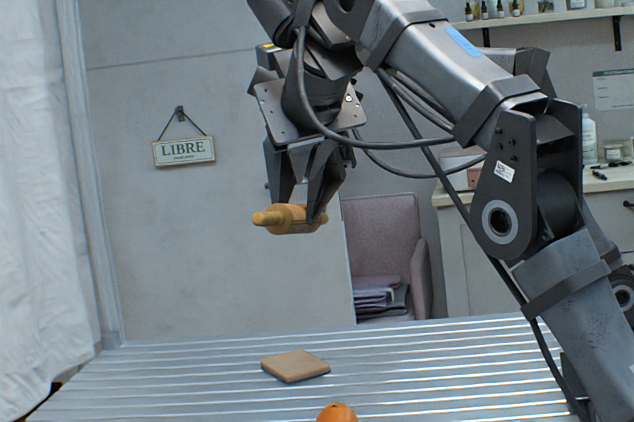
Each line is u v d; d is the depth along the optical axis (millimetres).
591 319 839
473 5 3694
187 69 2773
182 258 2865
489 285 3482
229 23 2747
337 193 2814
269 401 1523
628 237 3426
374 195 3864
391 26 896
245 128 2794
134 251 2868
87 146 1814
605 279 871
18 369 1531
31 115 1688
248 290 2872
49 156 1725
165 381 1650
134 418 1492
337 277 2854
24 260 1602
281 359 1670
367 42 921
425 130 3865
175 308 2891
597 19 3768
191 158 2791
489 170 849
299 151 1077
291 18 987
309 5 967
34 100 1695
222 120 2793
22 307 1565
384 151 3885
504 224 862
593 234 1371
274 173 1220
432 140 872
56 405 1569
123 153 2820
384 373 1611
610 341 842
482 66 887
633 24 3766
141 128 2806
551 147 876
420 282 3490
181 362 1743
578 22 3773
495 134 834
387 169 1253
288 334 1853
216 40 2756
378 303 3466
